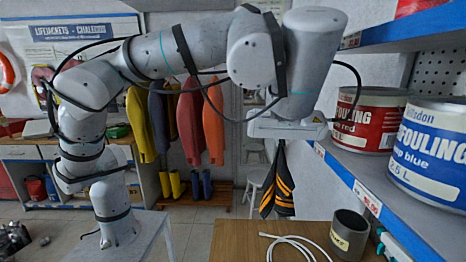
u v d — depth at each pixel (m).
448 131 0.253
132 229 0.788
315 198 1.199
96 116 0.452
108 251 0.729
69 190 0.575
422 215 0.263
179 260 1.495
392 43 0.303
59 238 1.716
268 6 1.716
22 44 1.916
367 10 0.710
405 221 0.254
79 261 0.692
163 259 1.506
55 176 0.597
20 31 1.875
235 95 2.005
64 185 0.568
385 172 0.367
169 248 0.975
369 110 0.419
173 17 1.788
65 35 1.860
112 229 0.721
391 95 0.394
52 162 1.876
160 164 2.301
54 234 1.760
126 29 1.818
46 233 1.773
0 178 2.069
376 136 0.427
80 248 0.743
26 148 1.758
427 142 0.275
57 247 1.628
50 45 1.905
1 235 1.495
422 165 0.284
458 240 0.225
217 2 1.540
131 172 2.058
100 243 0.753
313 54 0.276
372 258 0.611
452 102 0.284
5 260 1.464
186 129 1.494
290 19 0.268
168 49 0.378
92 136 0.491
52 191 1.985
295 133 0.457
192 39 0.367
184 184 2.236
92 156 0.545
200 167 2.326
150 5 1.578
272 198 0.539
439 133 0.261
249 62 0.290
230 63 0.294
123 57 0.393
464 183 0.251
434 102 0.273
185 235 1.720
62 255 1.556
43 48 1.913
